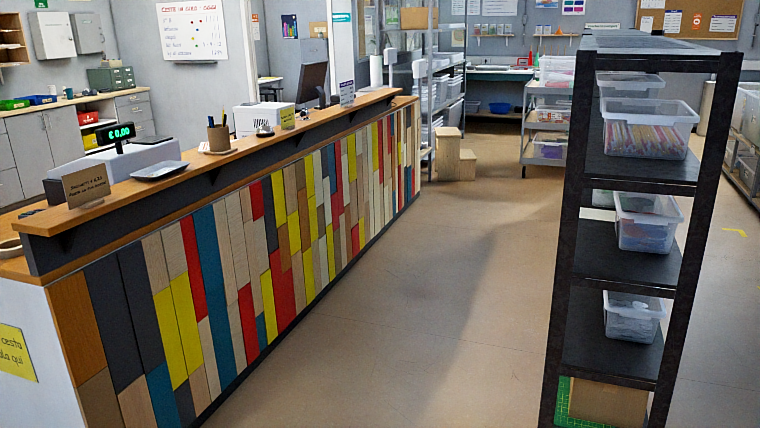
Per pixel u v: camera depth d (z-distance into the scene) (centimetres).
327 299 308.9
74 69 563.1
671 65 131.3
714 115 131.6
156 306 181.4
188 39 574.0
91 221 154.2
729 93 128.7
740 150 520.1
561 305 164.2
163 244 181.1
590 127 209.1
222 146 202.1
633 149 168.0
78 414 157.0
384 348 261.4
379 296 311.0
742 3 649.8
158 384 185.0
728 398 219.0
